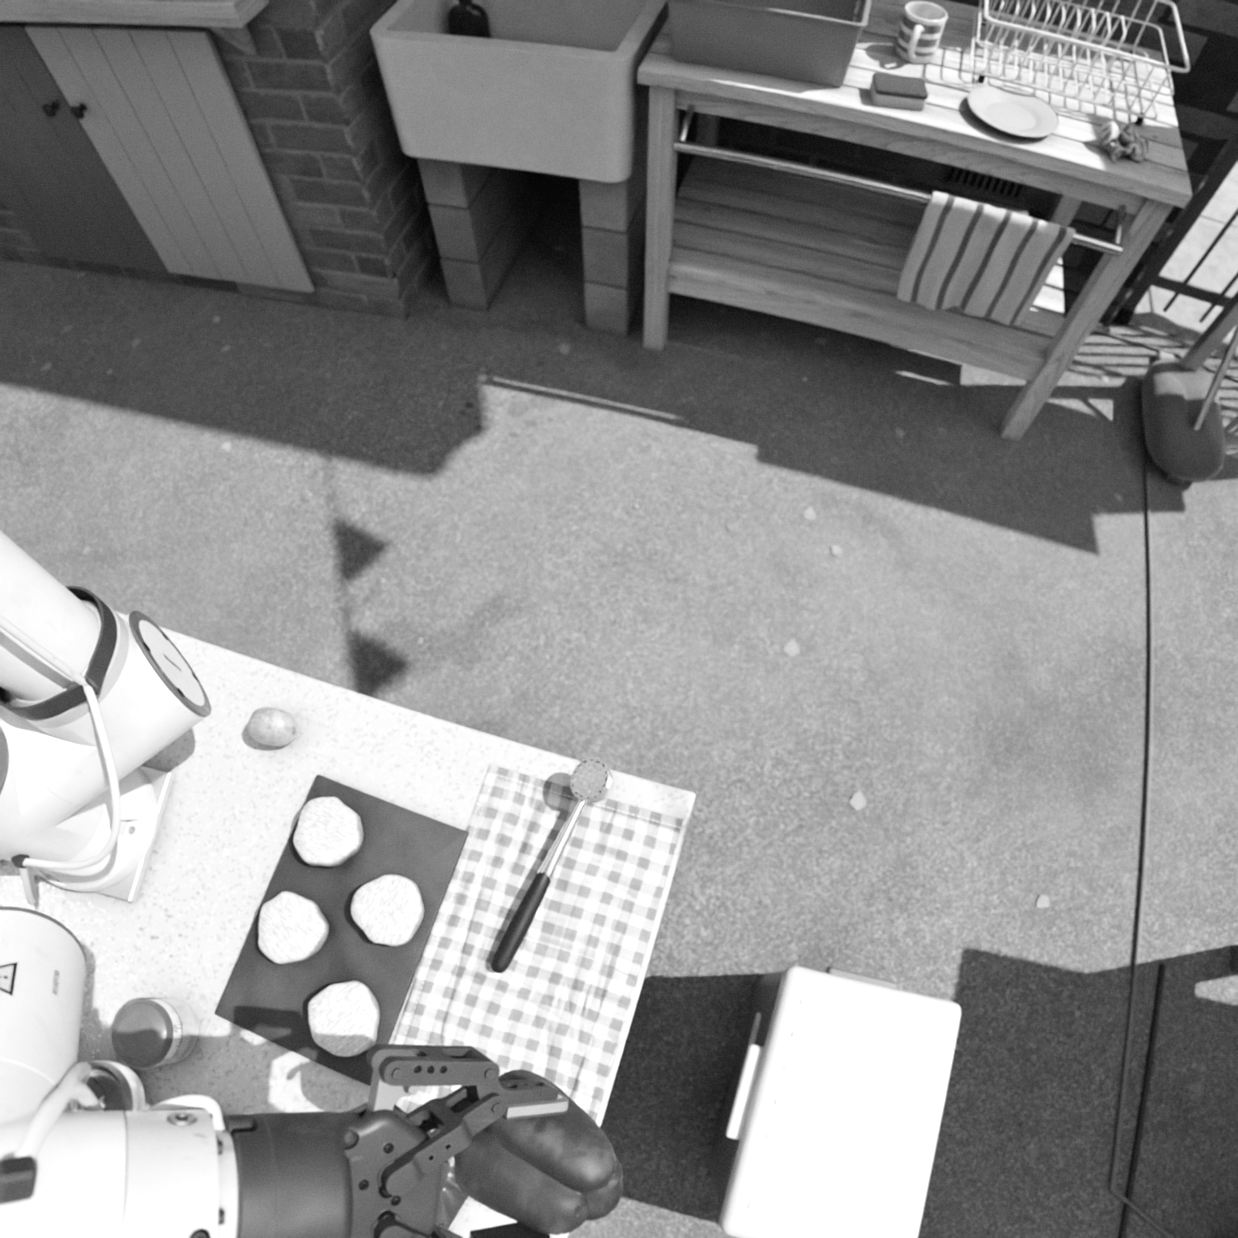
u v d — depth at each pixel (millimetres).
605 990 699
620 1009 692
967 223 1332
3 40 1452
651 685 1631
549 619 1693
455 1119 336
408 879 715
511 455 1872
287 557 1758
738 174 1926
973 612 1700
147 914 719
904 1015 1074
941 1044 1055
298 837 726
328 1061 659
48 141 1705
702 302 2091
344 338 2046
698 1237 1192
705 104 1366
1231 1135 1232
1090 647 1664
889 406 1943
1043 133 1215
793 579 1734
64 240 2053
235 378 1994
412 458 1871
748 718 1601
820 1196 969
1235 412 1967
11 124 1677
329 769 788
